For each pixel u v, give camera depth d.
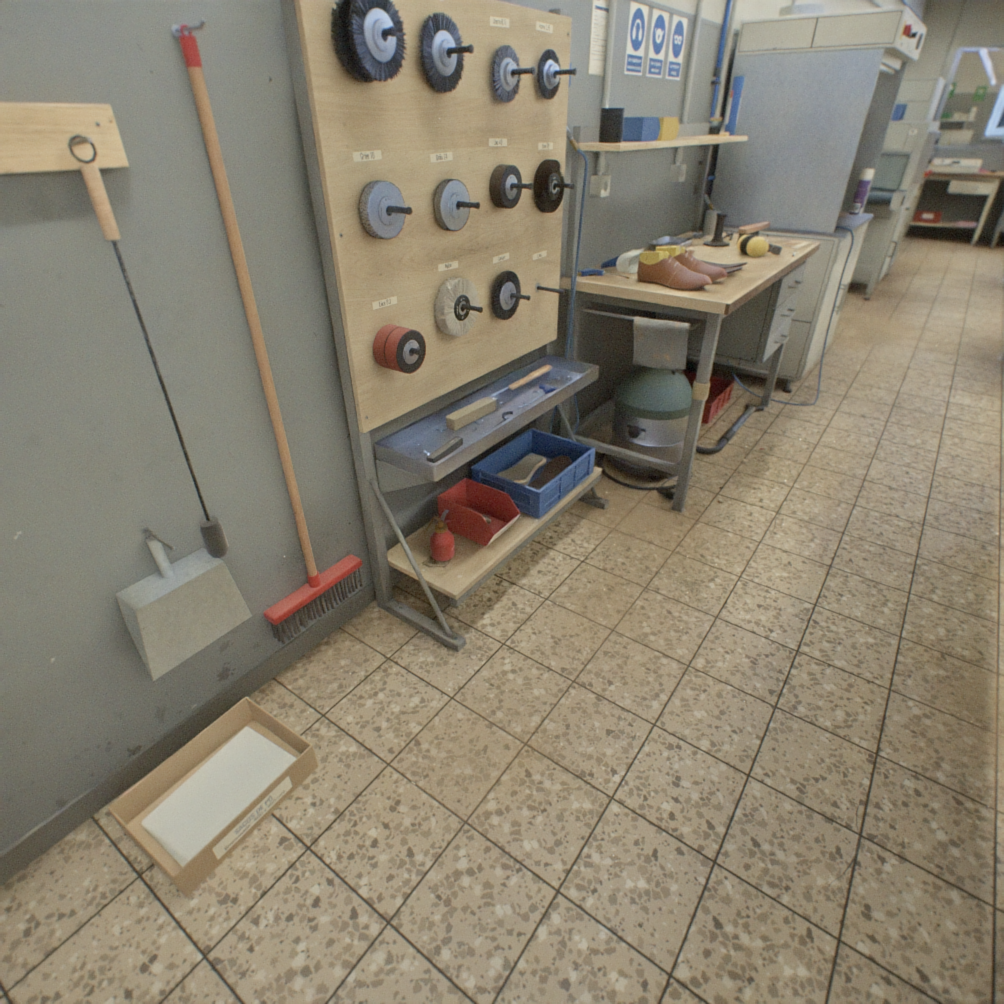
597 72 2.084
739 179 3.126
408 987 1.102
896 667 1.743
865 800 1.403
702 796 1.412
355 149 1.284
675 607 1.959
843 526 2.346
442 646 1.816
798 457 2.826
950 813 1.376
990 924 1.186
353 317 1.425
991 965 1.129
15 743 1.192
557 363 2.241
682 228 3.174
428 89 1.392
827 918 1.196
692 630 1.870
